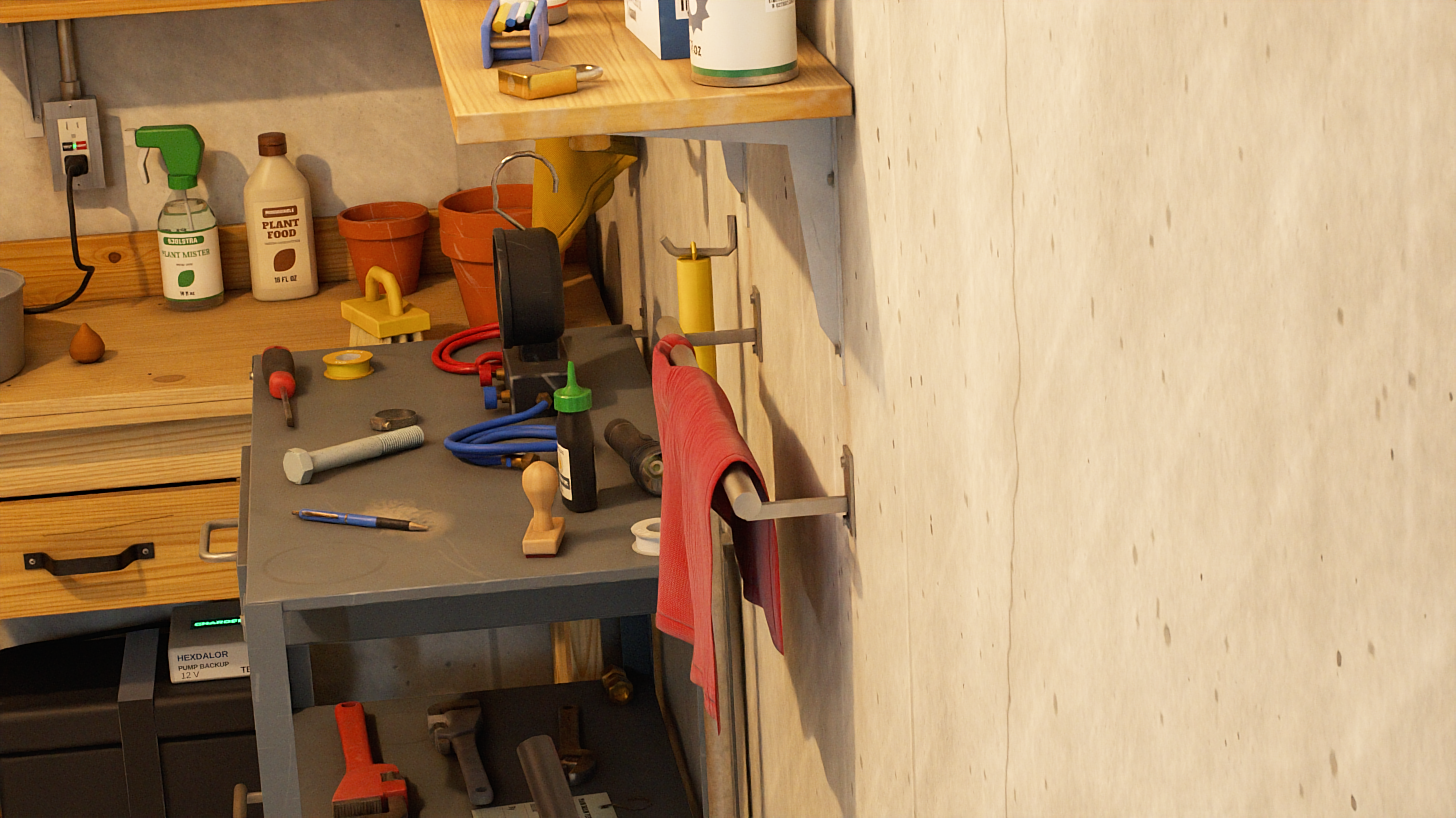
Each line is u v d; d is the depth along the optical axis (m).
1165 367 1.217
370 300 3.568
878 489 1.930
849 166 1.935
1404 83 0.917
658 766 3.300
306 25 3.828
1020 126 1.439
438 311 3.744
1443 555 0.918
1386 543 0.969
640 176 3.306
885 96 1.787
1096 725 1.389
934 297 1.689
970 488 1.634
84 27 3.793
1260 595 1.113
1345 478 1.004
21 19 3.563
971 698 1.681
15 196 3.840
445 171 3.903
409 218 3.780
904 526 1.847
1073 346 1.370
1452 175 0.884
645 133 1.969
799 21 2.091
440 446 3.035
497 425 3.056
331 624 2.866
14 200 3.841
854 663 2.090
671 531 2.281
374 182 3.895
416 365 3.309
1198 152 1.144
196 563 3.575
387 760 3.349
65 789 3.694
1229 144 1.103
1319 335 1.019
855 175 1.916
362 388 3.237
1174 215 1.185
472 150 3.900
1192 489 1.192
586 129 1.873
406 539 2.779
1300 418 1.047
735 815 2.670
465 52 2.050
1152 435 1.246
